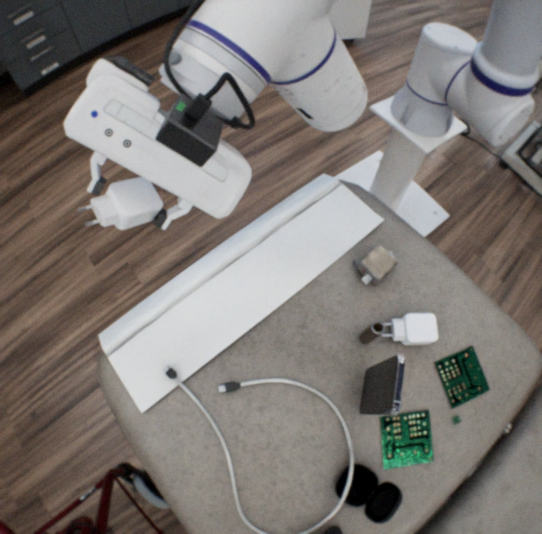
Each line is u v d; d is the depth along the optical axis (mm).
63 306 1189
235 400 472
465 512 399
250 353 500
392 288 538
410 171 1044
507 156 1378
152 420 462
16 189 1450
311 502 411
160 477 432
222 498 416
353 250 568
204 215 1340
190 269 570
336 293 537
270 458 438
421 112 806
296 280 545
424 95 760
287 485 422
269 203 1357
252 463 435
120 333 513
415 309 522
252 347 504
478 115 639
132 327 517
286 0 226
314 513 404
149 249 1282
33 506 877
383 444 439
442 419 451
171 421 461
